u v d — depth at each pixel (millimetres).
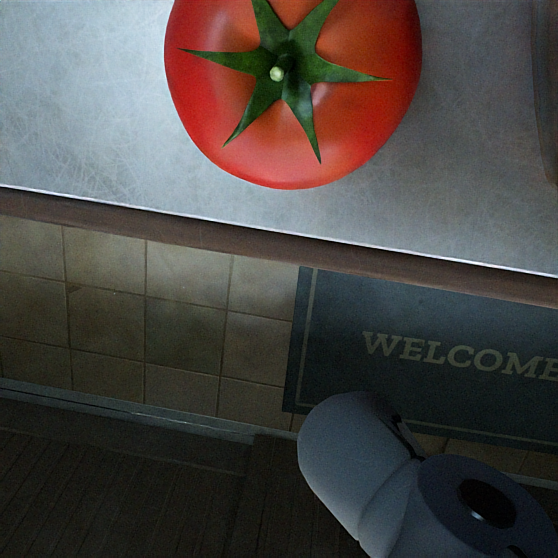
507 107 148
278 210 171
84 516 1224
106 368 1418
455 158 156
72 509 1232
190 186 171
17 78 162
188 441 1443
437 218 165
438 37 143
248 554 1131
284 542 1178
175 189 172
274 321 1282
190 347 1350
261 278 1234
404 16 108
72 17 152
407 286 1188
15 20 155
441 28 141
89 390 1461
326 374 1326
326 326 1263
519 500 72
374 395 88
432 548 65
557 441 1325
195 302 1287
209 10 108
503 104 148
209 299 1278
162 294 1289
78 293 1320
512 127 150
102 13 151
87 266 1282
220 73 110
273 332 1297
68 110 165
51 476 1307
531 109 147
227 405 1420
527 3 136
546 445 1335
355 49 106
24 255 1291
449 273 174
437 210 164
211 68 110
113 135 167
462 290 176
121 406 1468
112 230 183
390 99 113
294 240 176
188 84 113
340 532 1217
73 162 172
